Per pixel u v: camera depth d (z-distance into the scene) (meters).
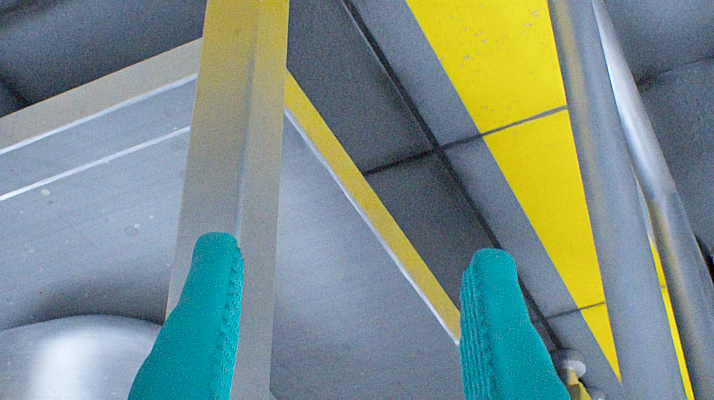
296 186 0.689
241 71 0.591
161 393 0.151
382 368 0.851
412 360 0.843
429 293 0.792
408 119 0.954
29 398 0.641
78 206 0.703
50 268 0.752
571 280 1.133
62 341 0.686
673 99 0.937
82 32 0.877
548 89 0.928
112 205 0.702
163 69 0.637
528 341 0.167
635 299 0.464
